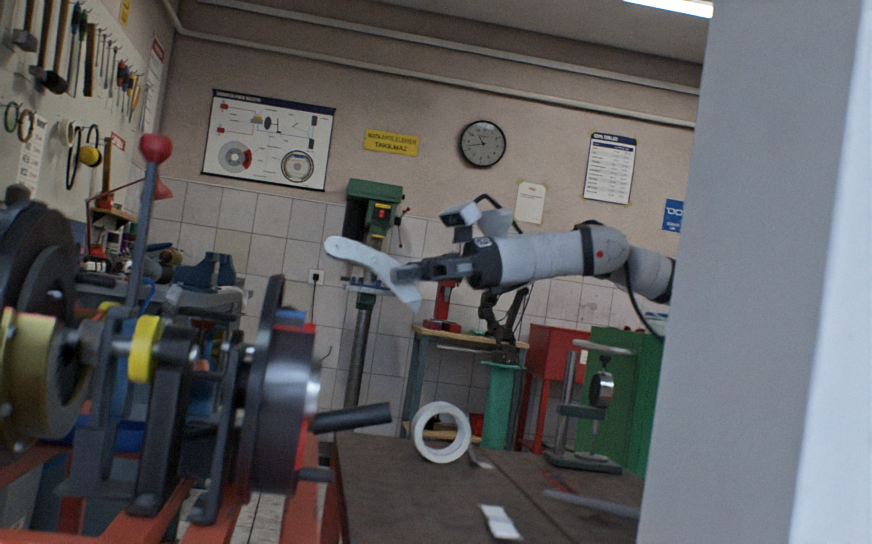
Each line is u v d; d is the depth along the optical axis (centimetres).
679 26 500.1
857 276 56.5
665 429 77.2
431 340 536.2
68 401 100.0
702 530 67.7
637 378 238.2
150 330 92.6
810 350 56.9
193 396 146.7
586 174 550.3
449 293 508.2
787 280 61.0
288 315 89.5
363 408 112.8
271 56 522.9
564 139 549.1
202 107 516.8
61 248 93.9
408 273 121.5
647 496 78.9
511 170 544.0
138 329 92.3
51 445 113.4
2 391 83.0
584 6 490.2
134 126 435.0
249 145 520.3
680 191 560.2
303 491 109.9
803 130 61.9
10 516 211.3
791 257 60.9
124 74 386.4
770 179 65.5
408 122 534.8
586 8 492.9
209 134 517.0
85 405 146.7
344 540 98.4
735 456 64.4
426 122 536.4
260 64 521.9
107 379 96.4
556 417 547.4
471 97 540.6
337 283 527.9
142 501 88.6
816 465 56.0
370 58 531.6
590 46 551.9
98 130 351.3
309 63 526.2
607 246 129.4
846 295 56.4
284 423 83.9
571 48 550.1
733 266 69.2
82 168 355.4
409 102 534.9
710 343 71.1
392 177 533.1
